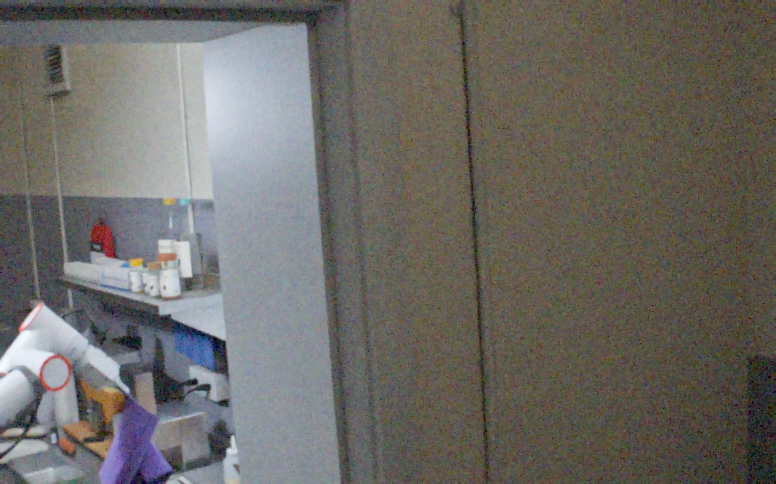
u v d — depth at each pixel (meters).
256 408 1.123
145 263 2.696
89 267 3.078
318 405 1.009
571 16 1.119
